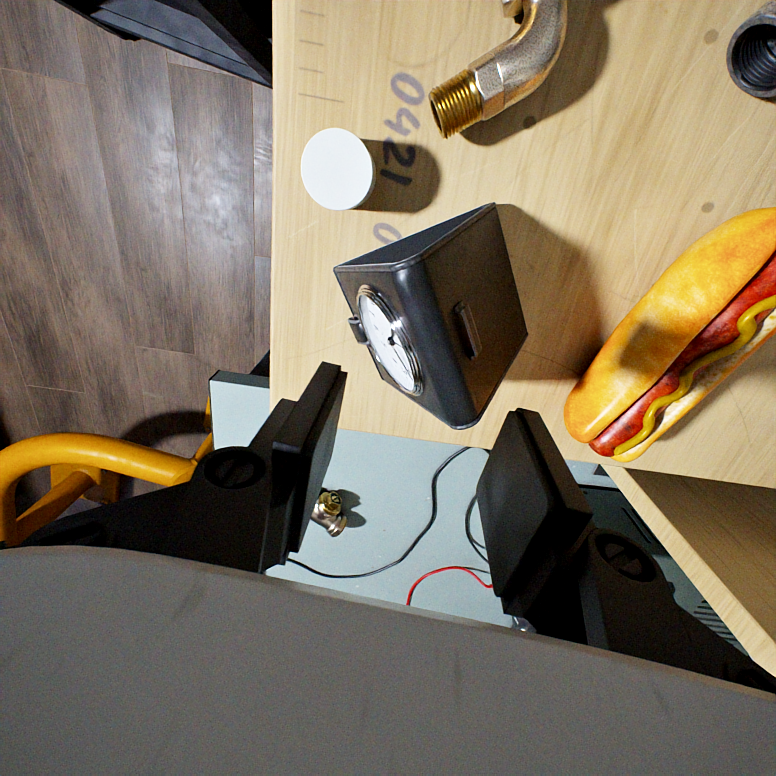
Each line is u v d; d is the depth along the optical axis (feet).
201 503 0.179
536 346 0.817
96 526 0.173
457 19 0.585
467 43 0.596
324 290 0.774
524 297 0.771
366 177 0.592
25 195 3.396
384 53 0.604
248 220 3.436
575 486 0.244
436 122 0.610
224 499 0.184
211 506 0.179
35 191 3.379
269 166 3.241
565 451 0.938
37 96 3.076
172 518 0.190
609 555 0.210
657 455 0.938
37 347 4.048
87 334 3.968
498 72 0.537
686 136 0.645
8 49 2.951
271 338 0.825
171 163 3.249
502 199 0.692
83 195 3.380
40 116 3.134
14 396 4.327
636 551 0.219
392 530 1.615
